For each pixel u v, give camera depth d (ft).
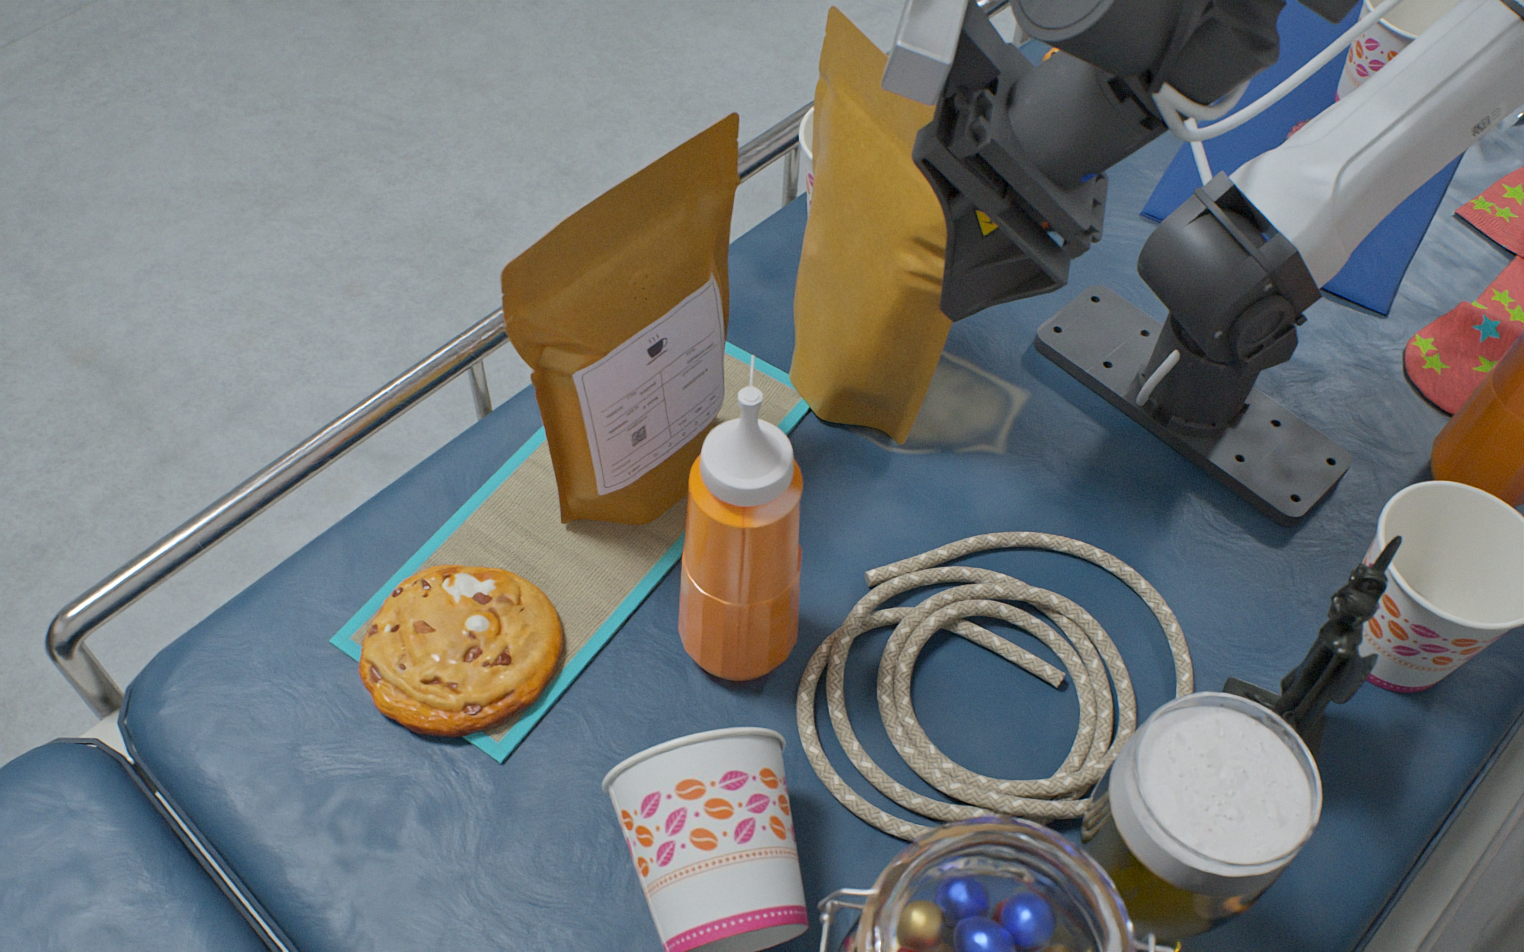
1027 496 2.522
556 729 2.254
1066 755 2.231
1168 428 2.566
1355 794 2.191
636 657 2.330
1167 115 1.764
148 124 7.056
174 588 5.442
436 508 2.502
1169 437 2.575
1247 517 2.499
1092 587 2.412
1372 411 2.645
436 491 2.524
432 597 2.308
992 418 2.623
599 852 2.136
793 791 2.195
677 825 1.903
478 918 2.079
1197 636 2.357
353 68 7.308
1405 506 2.209
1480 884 4.308
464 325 6.238
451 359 2.731
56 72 7.316
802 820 2.167
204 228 6.607
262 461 5.800
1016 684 2.304
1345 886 2.107
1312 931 2.070
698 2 7.643
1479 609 2.262
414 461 5.801
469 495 2.518
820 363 2.534
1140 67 1.676
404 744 2.237
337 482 5.738
